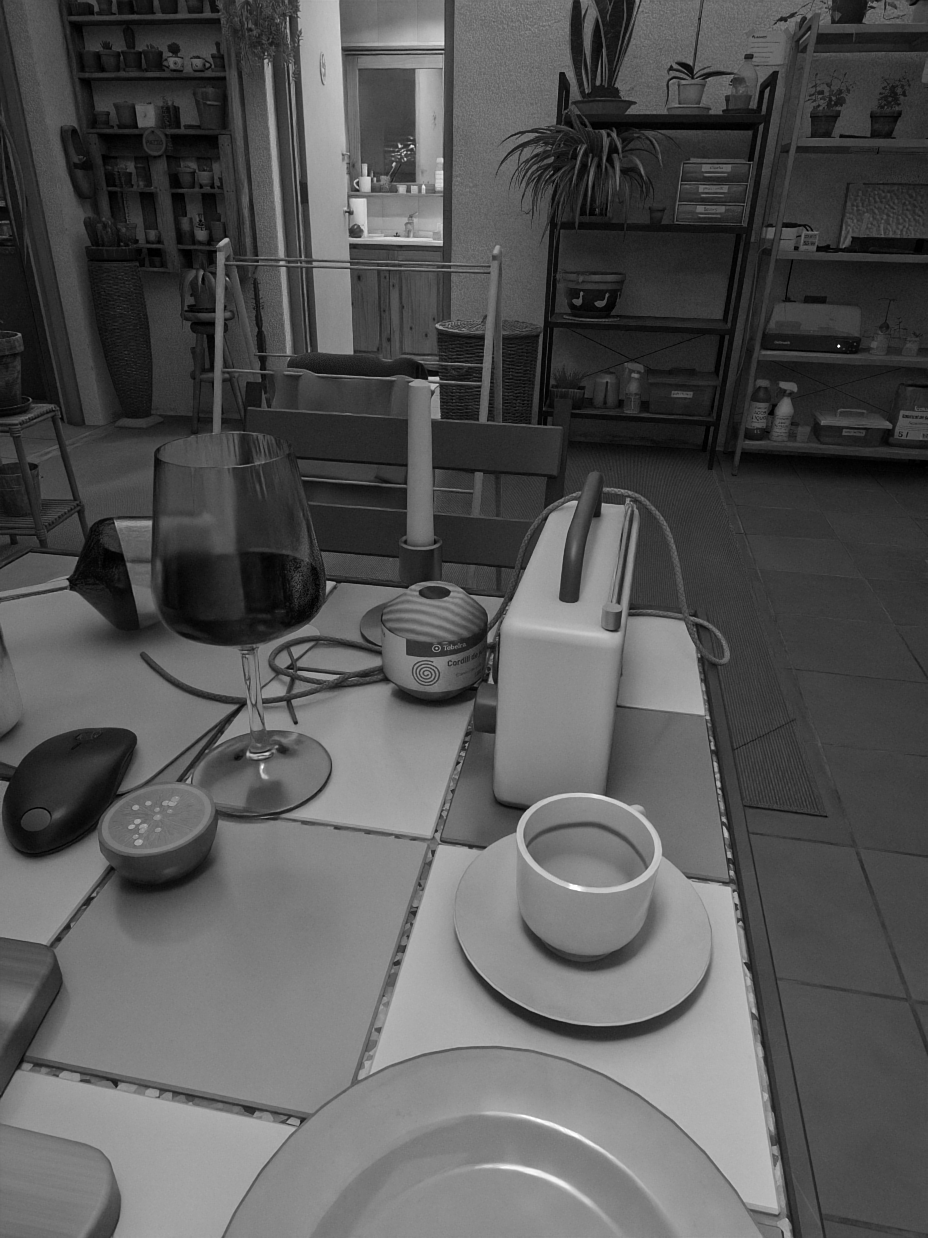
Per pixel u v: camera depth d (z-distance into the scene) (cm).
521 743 43.8
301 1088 31.5
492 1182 28.2
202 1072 32.0
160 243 399.0
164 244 392.7
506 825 45.2
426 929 38.6
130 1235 26.9
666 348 378.0
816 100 312.6
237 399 399.9
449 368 332.4
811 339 335.0
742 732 179.3
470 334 322.1
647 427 395.8
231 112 354.6
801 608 237.4
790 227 318.8
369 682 58.2
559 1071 30.6
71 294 386.8
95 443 382.9
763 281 358.1
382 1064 32.5
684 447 396.8
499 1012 34.7
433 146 520.7
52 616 66.4
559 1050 33.1
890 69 316.9
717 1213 26.4
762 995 35.6
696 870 42.4
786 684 198.8
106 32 361.5
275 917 39.0
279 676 59.0
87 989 35.3
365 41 502.7
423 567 62.1
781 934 129.7
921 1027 115.3
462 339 325.5
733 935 38.6
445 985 35.8
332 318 449.3
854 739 178.4
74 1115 30.4
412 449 58.8
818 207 341.9
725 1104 31.3
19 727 52.4
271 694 56.8
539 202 360.3
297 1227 25.9
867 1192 95.6
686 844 44.1
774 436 350.8
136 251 395.6
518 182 324.7
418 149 523.1
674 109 315.1
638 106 337.5
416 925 38.8
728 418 387.0
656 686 58.7
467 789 47.9
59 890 40.3
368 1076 30.1
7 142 360.5
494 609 69.5
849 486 345.7
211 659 60.6
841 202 339.6
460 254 376.1
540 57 336.1
